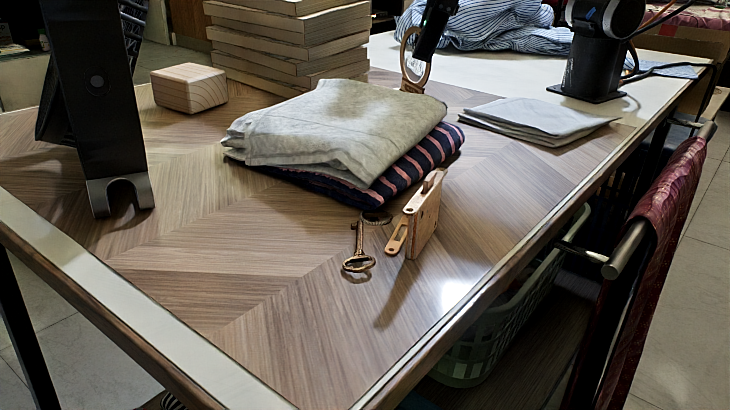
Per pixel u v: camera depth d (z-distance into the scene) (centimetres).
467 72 92.6
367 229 44.6
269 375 30.1
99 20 37.2
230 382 29.8
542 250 177.5
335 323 34.1
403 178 49.8
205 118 67.0
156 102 69.2
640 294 73.7
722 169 242.8
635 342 94.3
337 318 34.6
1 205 46.2
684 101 158.3
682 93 86.5
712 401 123.8
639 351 95.1
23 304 71.4
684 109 159.1
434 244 42.9
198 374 30.2
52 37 36.4
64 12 36.1
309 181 51.3
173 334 33.0
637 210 68.7
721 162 250.1
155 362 31.1
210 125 64.9
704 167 244.2
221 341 32.4
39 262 39.3
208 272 38.5
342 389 29.4
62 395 118.6
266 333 33.1
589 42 76.9
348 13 73.7
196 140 60.5
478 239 43.8
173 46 421.7
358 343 32.6
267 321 34.1
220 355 31.5
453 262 40.7
